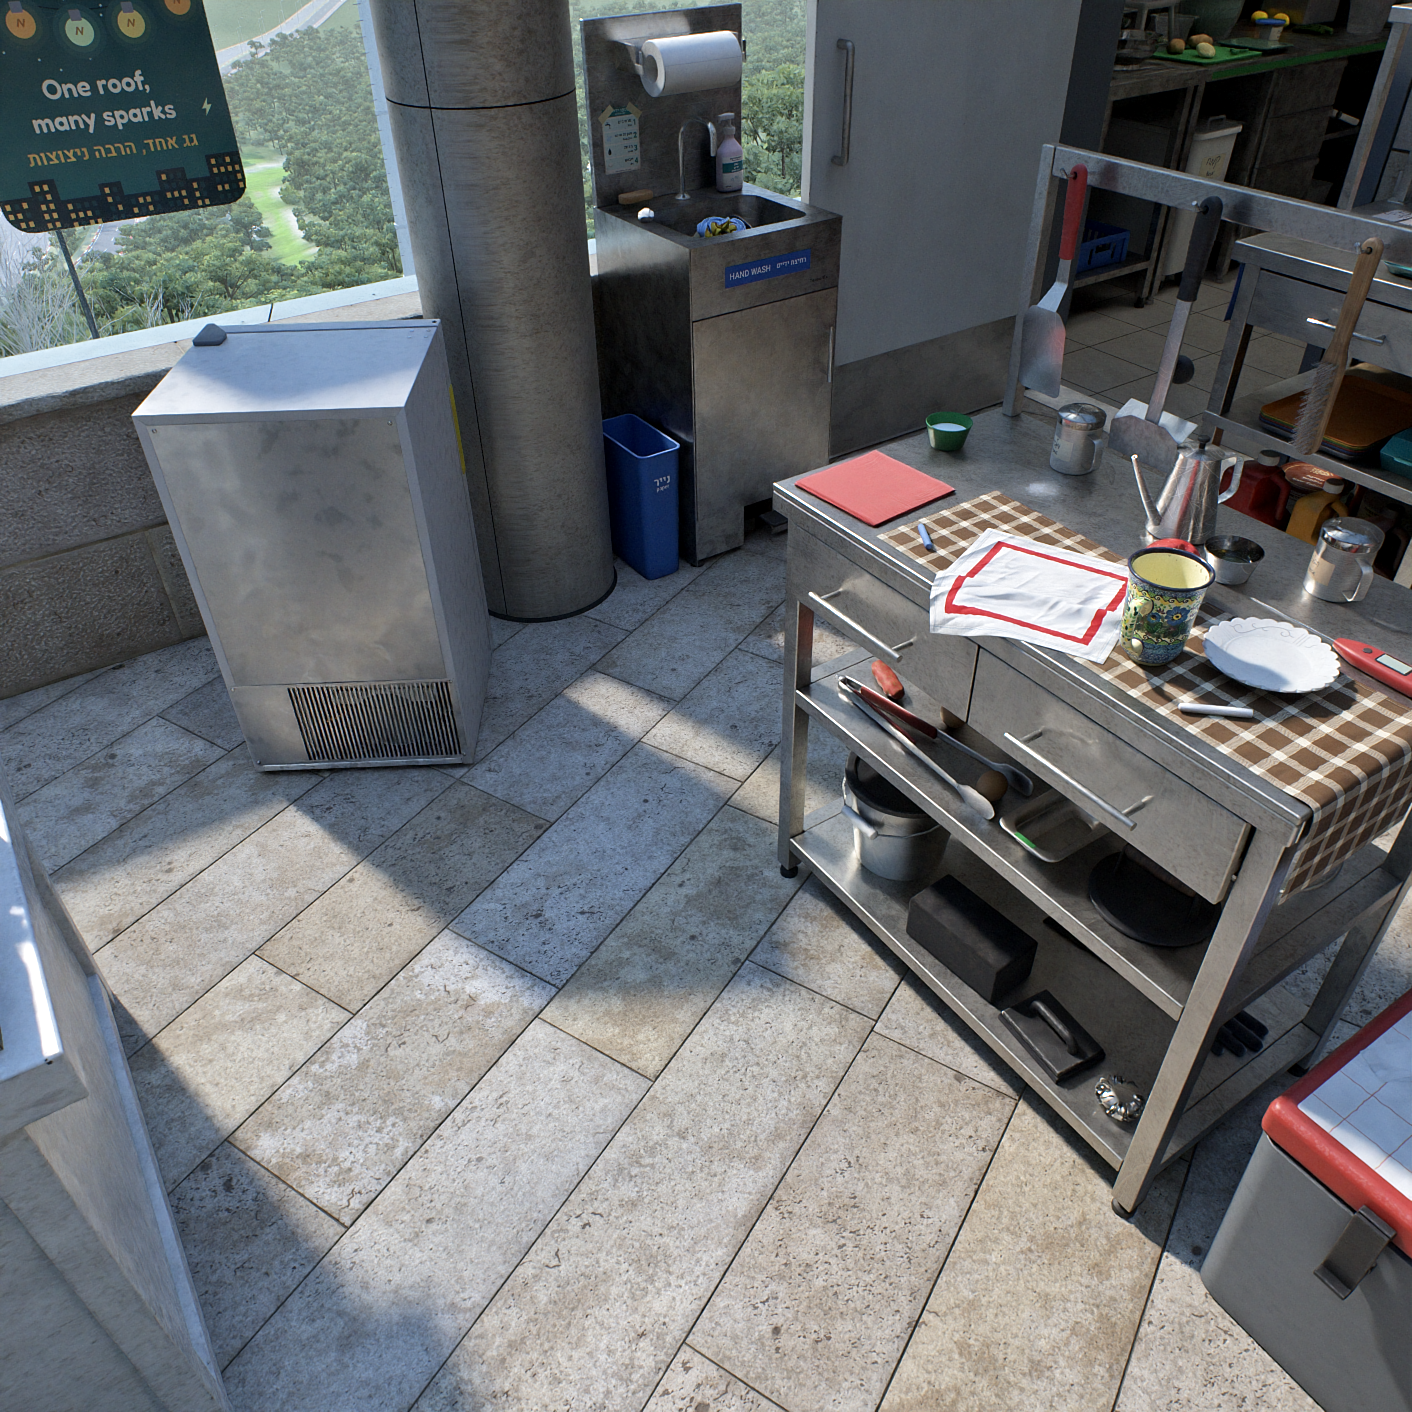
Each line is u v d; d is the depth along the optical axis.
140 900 2.229
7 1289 1.114
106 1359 1.249
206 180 2.556
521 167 2.321
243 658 2.314
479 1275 1.641
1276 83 4.533
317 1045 1.956
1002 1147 1.785
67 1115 1.313
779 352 2.922
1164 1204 1.707
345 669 2.342
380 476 2.077
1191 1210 1.699
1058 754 1.409
